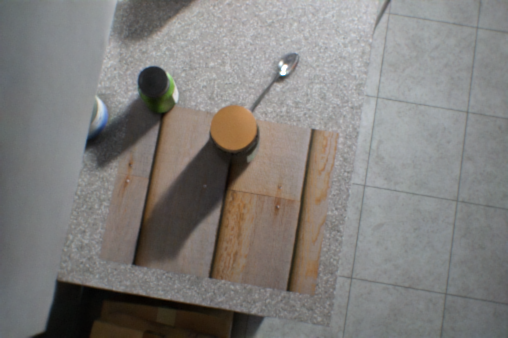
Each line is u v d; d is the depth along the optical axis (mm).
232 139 864
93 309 1843
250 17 1029
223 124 868
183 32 1024
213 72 1014
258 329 1834
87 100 479
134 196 981
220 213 976
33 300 433
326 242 970
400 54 1968
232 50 1020
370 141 1924
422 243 1874
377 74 1958
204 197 980
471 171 1909
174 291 958
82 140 484
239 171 987
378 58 1966
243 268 963
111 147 994
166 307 1561
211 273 962
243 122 868
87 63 464
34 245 417
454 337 1831
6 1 316
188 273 962
